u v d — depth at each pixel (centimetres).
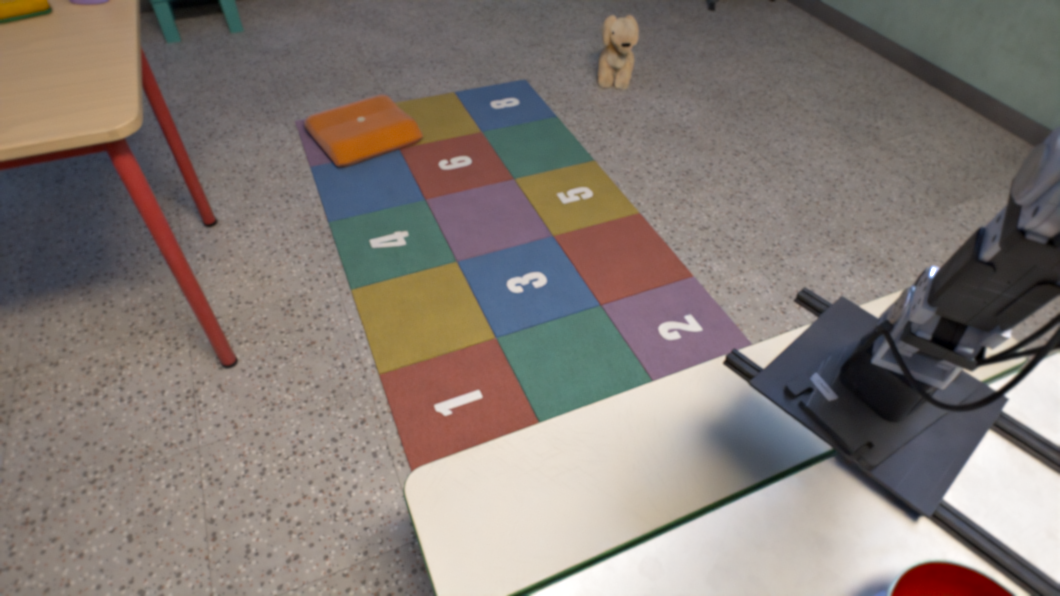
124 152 111.4
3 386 151.1
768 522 66.7
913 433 70.7
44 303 169.8
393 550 127.9
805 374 75.9
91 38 126.0
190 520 130.5
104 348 160.2
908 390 67.4
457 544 90.6
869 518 67.4
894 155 236.5
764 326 174.1
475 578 87.4
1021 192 44.9
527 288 179.5
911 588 59.3
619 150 231.5
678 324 172.2
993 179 228.1
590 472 99.2
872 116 255.9
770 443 104.1
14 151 100.4
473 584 86.8
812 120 251.8
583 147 230.4
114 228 191.6
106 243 186.9
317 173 213.2
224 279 178.6
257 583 122.5
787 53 292.8
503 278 181.9
